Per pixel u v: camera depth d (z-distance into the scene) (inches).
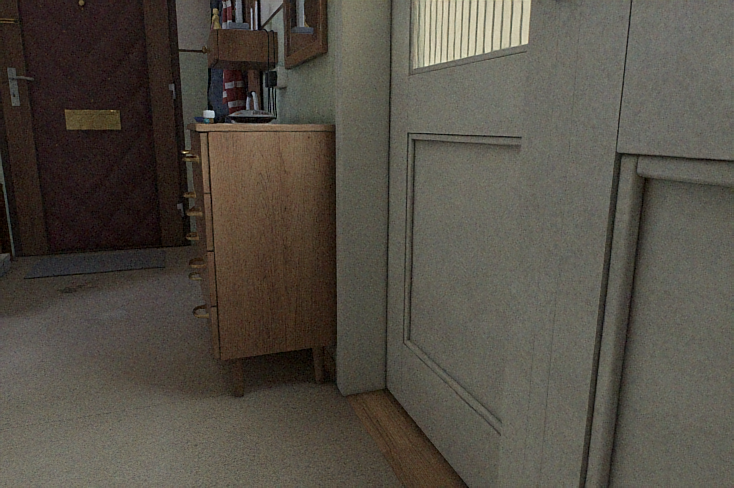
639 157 14.66
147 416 58.02
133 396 62.27
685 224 13.94
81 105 123.84
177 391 63.51
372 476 48.33
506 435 21.84
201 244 69.94
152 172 132.34
